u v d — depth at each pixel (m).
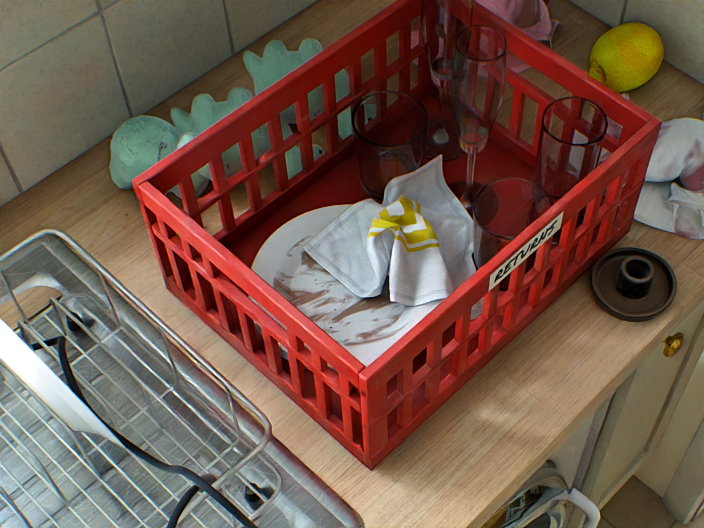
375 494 0.959
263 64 1.142
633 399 1.398
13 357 0.815
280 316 0.871
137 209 1.125
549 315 1.070
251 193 1.060
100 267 0.937
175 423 0.996
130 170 1.084
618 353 1.048
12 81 1.030
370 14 1.298
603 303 1.063
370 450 0.929
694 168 1.092
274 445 0.978
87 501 0.951
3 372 1.019
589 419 1.410
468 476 0.972
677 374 1.583
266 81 1.136
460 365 0.973
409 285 1.028
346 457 0.978
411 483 0.966
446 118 1.193
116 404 1.004
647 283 1.056
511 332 1.024
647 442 1.772
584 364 1.040
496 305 0.948
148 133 1.081
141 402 1.006
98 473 0.932
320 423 0.979
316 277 1.047
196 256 0.947
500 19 1.049
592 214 0.995
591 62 1.213
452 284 1.069
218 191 1.017
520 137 1.153
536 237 0.914
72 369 1.000
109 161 1.159
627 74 1.192
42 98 1.071
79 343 1.039
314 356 0.877
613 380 1.037
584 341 1.055
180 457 0.977
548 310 1.073
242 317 0.948
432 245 1.043
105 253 1.093
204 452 0.981
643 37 1.189
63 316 1.055
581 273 1.080
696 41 1.216
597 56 1.200
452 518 0.949
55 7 1.015
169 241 0.959
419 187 1.123
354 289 1.039
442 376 1.014
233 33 1.227
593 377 1.033
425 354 1.026
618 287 1.074
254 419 0.992
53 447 0.978
